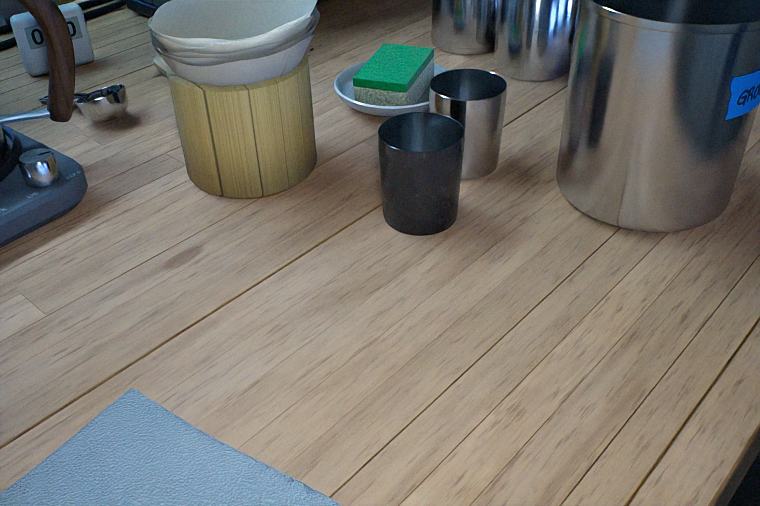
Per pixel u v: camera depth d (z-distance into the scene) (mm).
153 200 567
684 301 460
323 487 359
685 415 388
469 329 444
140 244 522
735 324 442
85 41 769
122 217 550
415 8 894
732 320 445
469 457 370
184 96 527
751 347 426
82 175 556
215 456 370
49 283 490
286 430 387
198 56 494
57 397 409
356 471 366
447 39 774
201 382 416
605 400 398
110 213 555
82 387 415
